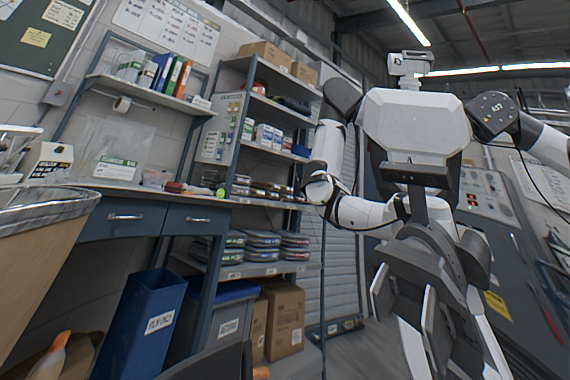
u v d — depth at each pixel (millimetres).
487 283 515
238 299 2048
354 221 678
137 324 1570
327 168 801
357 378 2852
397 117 822
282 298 2400
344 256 3642
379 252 484
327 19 5179
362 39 6191
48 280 835
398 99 845
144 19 2444
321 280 2665
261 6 3911
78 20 2066
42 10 1919
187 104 2232
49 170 1332
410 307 453
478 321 696
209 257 1927
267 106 2867
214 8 3072
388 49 6031
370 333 3539
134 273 1780
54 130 1839
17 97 1754
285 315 2392
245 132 2432
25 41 1819
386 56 6322
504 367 669
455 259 512
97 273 1896
